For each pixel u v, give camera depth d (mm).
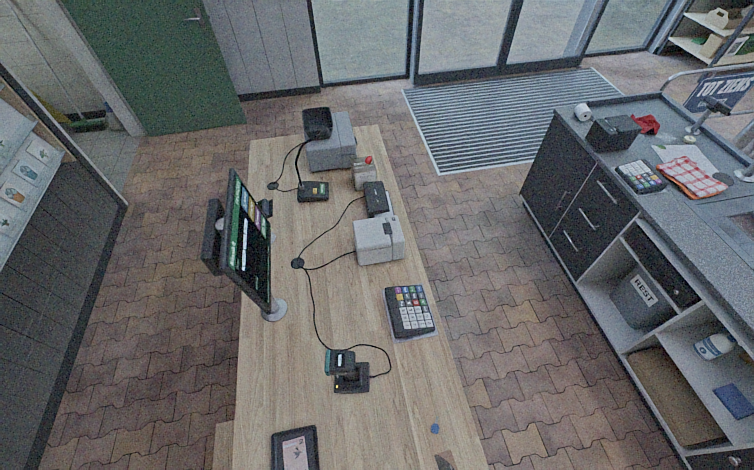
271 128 3567
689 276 1522
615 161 1860
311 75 3794
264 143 1937
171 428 1897
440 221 2770
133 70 2998
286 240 1517
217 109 3434
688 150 1919
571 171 2140
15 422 1717
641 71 4153
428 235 2686
